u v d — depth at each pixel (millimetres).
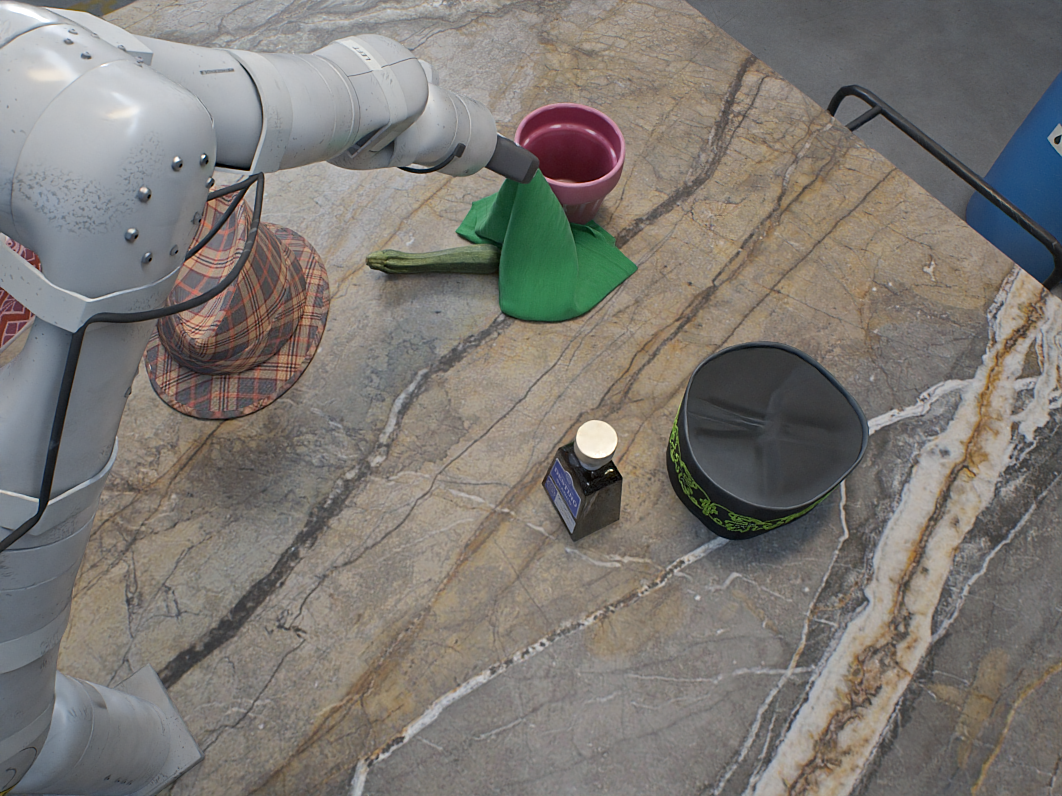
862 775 804
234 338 912
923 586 896
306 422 954
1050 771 812
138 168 303
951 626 877
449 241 1084
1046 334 1059
